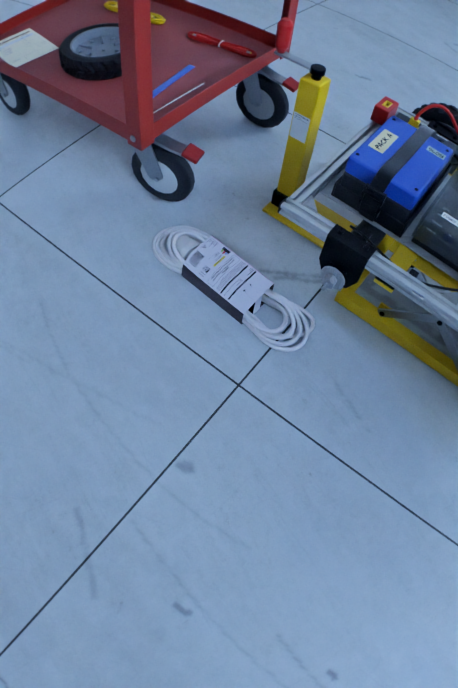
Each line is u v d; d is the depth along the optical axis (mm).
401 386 790
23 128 1014
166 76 859
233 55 909
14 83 935
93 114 775
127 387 754
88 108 771
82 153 982
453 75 1269
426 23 1431
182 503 680
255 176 982
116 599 611
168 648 587
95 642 581
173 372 772
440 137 723
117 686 555
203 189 954
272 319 829
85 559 632
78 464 693
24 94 958
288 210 683
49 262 849
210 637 598
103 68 817
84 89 828
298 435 740
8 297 810
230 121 1060
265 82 952
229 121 1059
